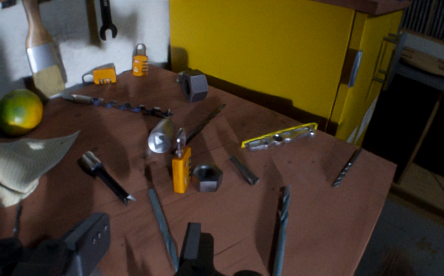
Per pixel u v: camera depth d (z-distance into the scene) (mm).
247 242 245
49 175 303
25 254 90
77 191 286
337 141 386
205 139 379
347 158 353
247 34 494
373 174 327
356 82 444
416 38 1366
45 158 320
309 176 323
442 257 1118
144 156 343
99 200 278
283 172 328
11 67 392
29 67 419
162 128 342
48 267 72
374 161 349
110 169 320
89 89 506
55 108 442
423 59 1185
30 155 318
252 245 242
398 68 1114
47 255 86
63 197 277
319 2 380
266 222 265
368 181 316
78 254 101
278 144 368
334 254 233
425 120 1246
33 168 292
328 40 400
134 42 577
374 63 544
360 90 510
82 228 113
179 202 283
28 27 387
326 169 334
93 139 369
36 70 388
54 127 391
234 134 391
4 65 380
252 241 246
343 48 389
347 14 361
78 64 495
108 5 440
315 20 398
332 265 223
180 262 102
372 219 266
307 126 401
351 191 302
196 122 414
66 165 321
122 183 302
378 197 293
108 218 136
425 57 1230
